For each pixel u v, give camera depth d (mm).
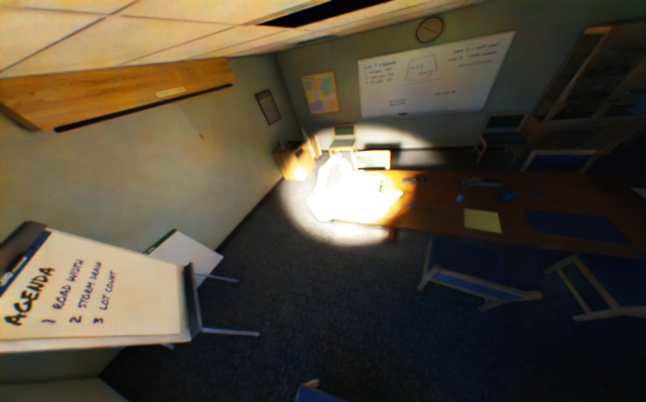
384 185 2091
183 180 2038
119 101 1406
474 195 1737
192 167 2114
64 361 1385
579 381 1176
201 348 1673
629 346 1257
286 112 3726
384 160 2640
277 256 2341
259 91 2974
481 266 1430
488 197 1688
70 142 1312
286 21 1037
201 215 2272
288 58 3207
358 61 2949
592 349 1274
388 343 1482
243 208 2904
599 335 1322
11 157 1117
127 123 1575
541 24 2186
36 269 834
